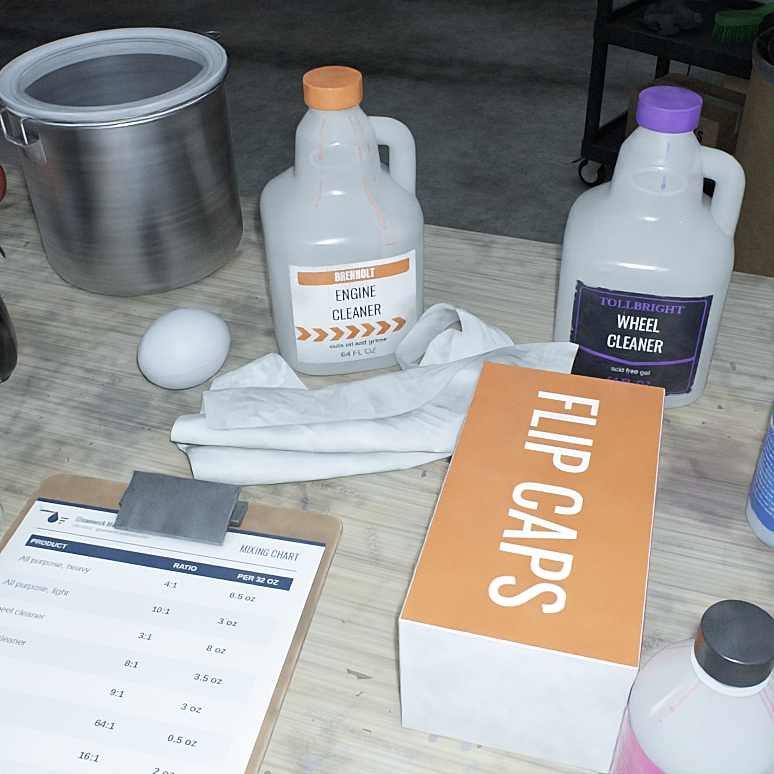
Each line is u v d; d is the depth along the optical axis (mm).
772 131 2010
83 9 4348
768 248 2136
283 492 704
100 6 4373
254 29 4076
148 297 904
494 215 2809
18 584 636
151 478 689
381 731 554
